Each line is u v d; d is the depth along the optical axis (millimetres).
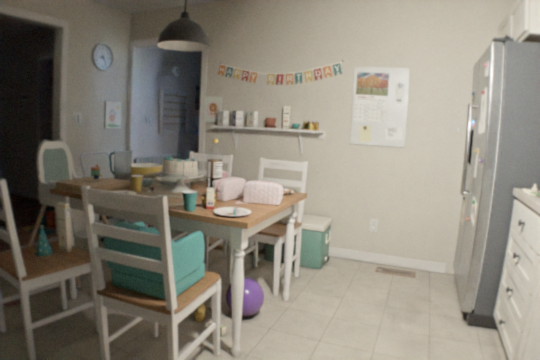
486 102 2106
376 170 3265
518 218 1853
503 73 1981
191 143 5615
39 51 4879
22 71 5082
